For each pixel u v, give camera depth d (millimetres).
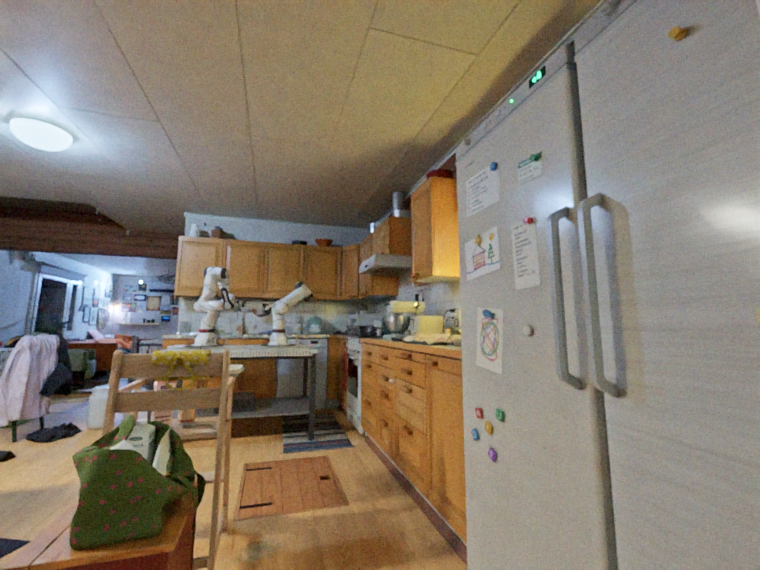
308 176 3451
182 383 3637
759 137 552
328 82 2123
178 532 942
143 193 3919
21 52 1904
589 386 826
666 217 678
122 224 5122
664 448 663
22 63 1984
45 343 3265
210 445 2971
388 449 2392
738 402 562
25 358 3052
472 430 1266
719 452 582
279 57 1929
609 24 823
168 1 1600
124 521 907
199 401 1450
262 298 4569
